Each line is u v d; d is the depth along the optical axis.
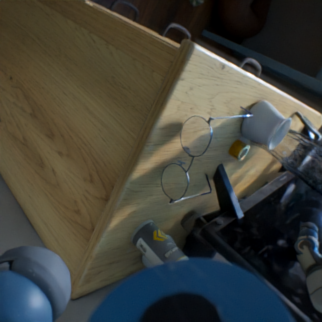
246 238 0.492
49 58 0.507
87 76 0.440
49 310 0.076
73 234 0.470
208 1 1.421
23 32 0.567
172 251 0.430
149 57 0.362
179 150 0.409
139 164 0.363
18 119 0.582
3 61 0.625
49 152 0.510
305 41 1.577
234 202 0.530
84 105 0.446
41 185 0.529
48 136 0.511
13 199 0.601
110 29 0.407
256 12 1.537
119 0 0.871
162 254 0.428
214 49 1.671
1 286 0.070
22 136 0.572
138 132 0.376
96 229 0.411
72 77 0.464
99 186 0.426
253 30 1.545
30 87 0.550
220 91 0.392
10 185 0.610
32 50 0.544
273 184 0.633
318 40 1.536
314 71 1.554
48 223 0.517
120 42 0.394
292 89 1.626
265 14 1.570
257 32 1.589
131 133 0.384
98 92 0.424
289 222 0.546
